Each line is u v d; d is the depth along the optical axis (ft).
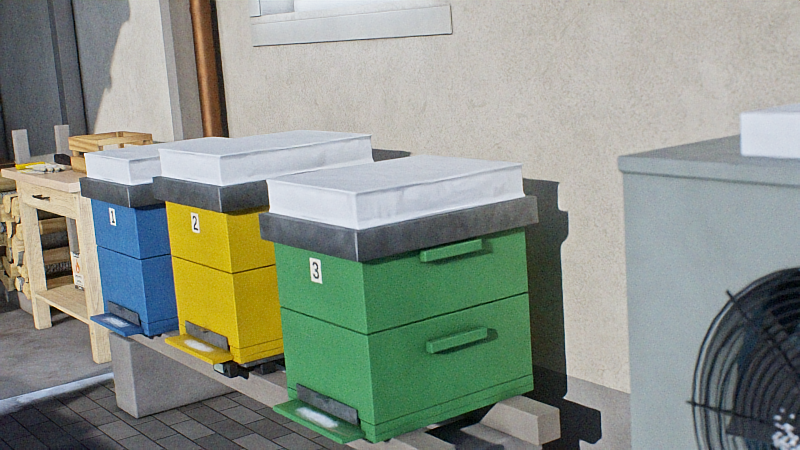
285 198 9.069
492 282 9.076
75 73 19.365
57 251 18.836
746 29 7.930
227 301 10.328
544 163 9.921
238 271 10.205
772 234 5.313
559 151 9.735
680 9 8.388
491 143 10.486
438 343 8.690
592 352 9.803
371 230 8.194
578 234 9.706
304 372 9.291
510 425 9.149
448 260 8.772
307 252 8.915
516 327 9.288
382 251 8.274
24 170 16.754
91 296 15.430
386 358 8.500
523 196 9.158
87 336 17.160
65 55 19.229
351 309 8.489
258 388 10.456
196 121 15.548
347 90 12.414
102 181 12.454
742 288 5.513
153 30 16.569
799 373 5.592
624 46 8.912
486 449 9.001
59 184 15.220
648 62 8.732
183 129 15.442
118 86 18.097
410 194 8.455
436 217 8.551
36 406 13.916
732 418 5.655
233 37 14.478
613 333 9.546
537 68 9.795
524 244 9.247
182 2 15.243
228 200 9.977
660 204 5.868
